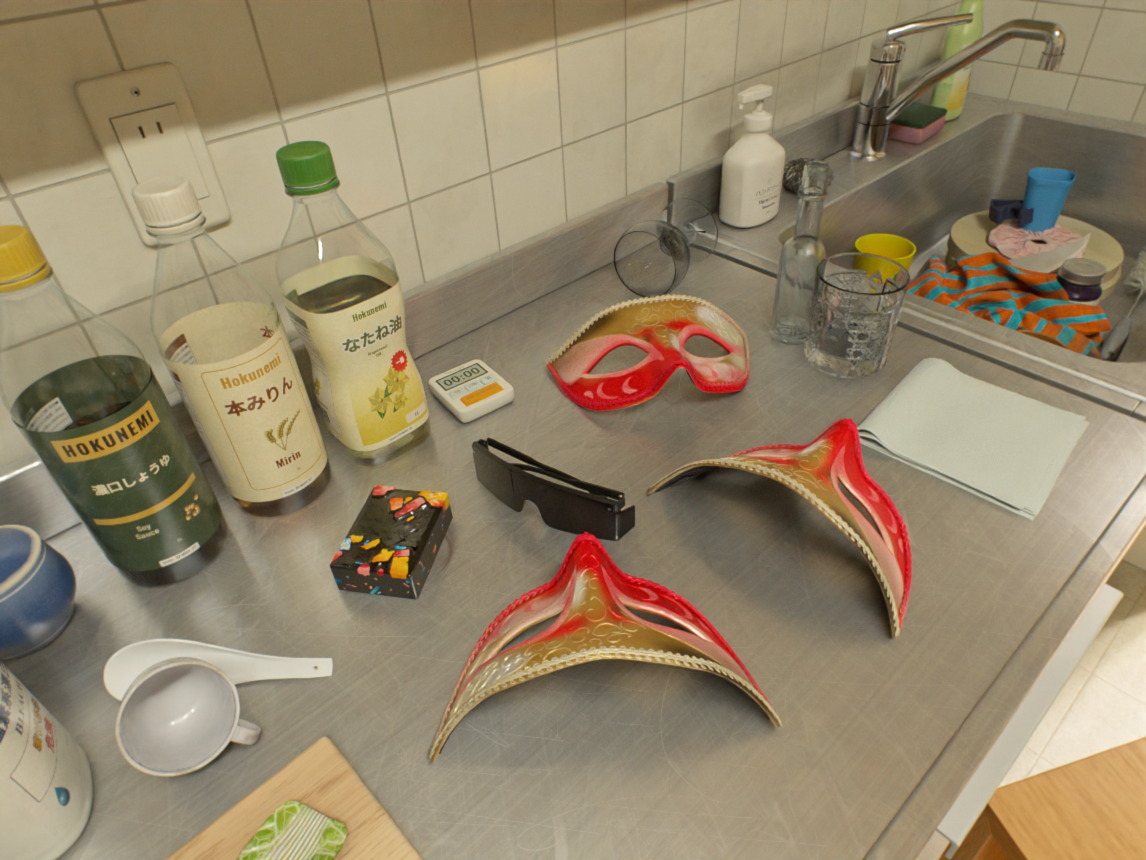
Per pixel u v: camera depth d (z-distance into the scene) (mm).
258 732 452
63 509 605
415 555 539
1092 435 643
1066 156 1254
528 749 452
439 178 737
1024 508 579
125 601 556
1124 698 1354
